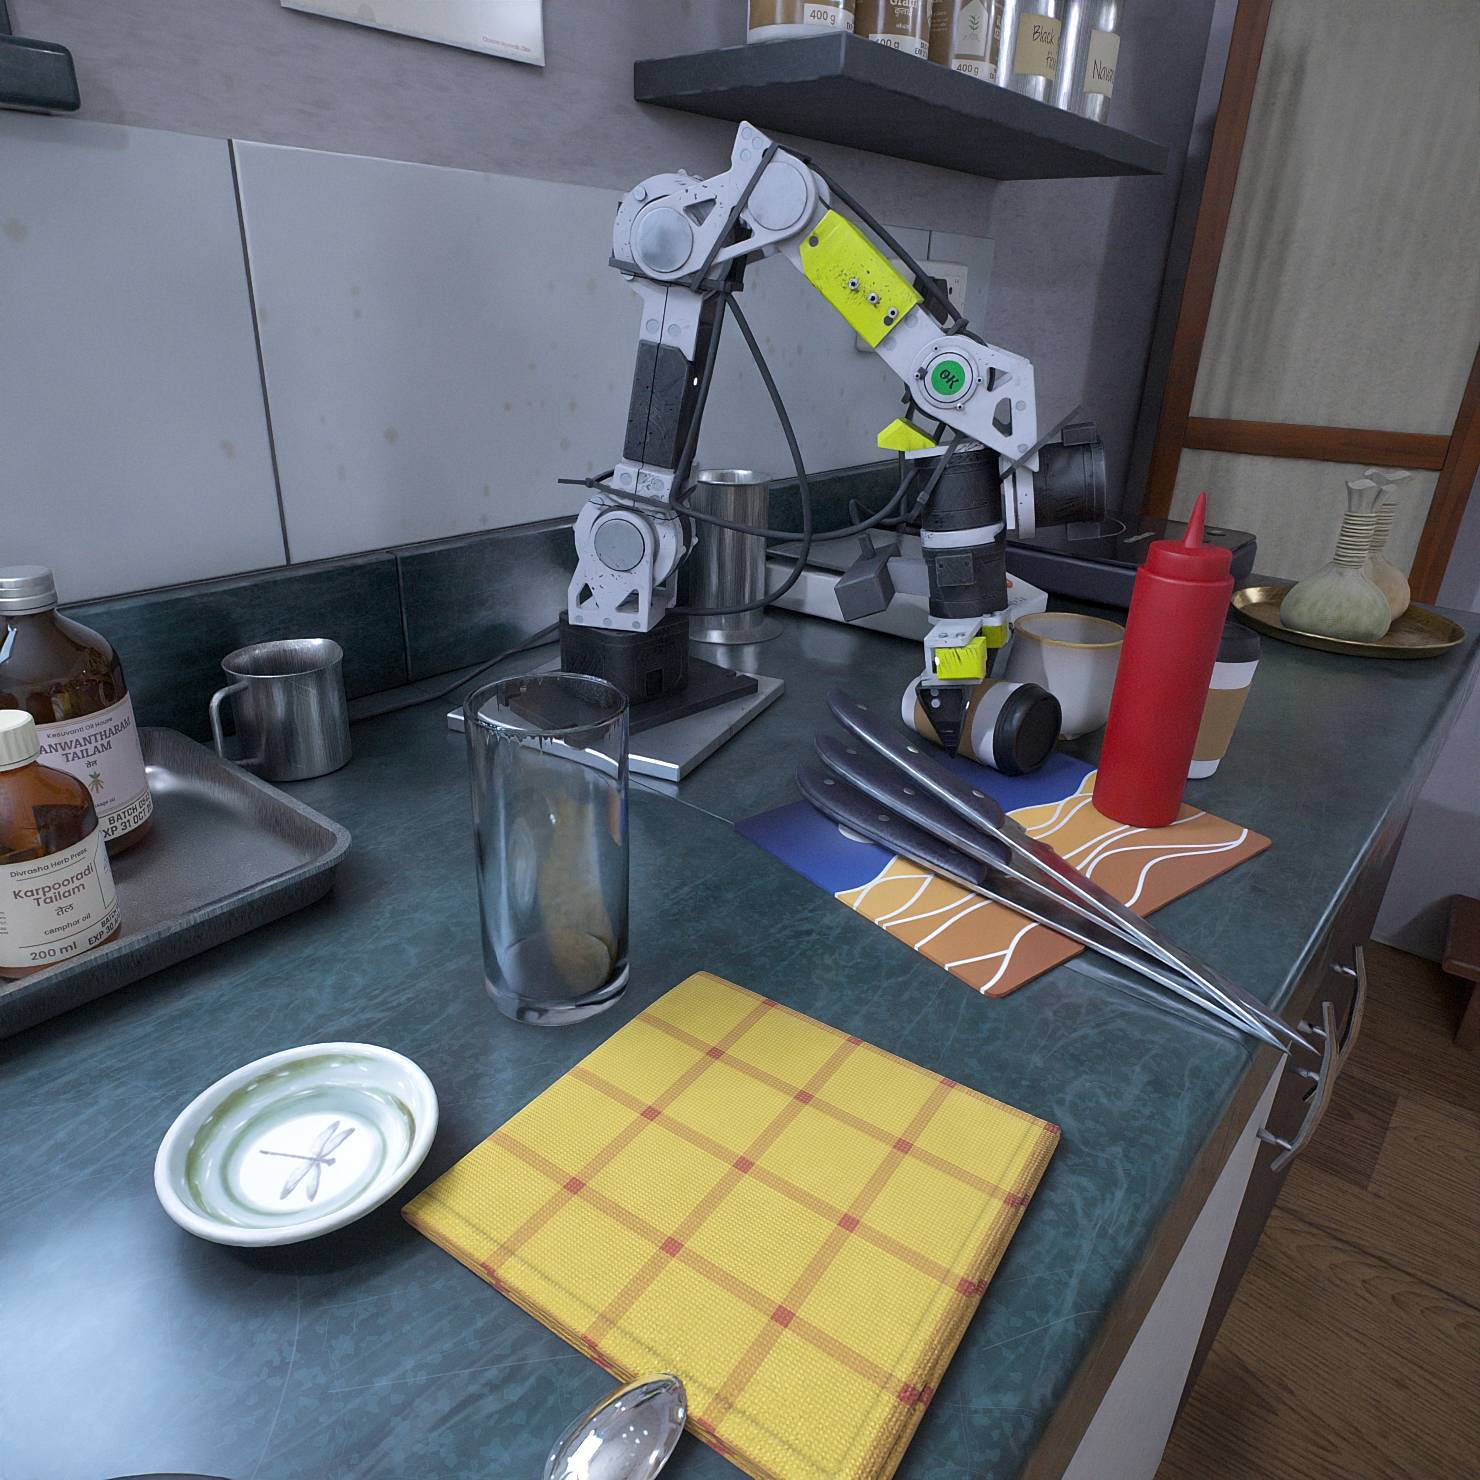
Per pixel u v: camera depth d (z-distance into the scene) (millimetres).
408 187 759
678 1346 321
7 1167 386
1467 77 1413
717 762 739
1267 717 857
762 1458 291
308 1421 304
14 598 530
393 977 499
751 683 827
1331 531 1666
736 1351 320
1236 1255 1073
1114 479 2017
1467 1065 1681
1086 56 1144
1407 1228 1377
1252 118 1528
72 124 596
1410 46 1426
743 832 639
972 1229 365
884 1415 303
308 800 664
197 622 712
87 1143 398
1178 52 1700
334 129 710
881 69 797
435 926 539
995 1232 364
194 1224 338
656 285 667
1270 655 1011
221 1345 325
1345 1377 1181
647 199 649
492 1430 303
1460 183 1454
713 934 541
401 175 753
